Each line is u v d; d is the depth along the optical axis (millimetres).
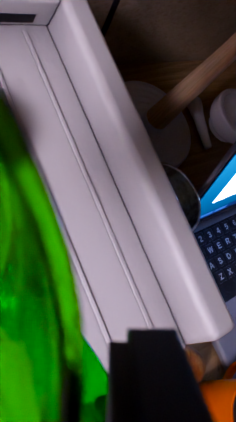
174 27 660
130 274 344
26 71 365
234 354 582
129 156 351
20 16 365
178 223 345
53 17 387
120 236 354
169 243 339
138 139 355
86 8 379
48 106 364
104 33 512
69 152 358
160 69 739
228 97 742
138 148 351
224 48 511
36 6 362
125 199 369
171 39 692
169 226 340
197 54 788
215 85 804
